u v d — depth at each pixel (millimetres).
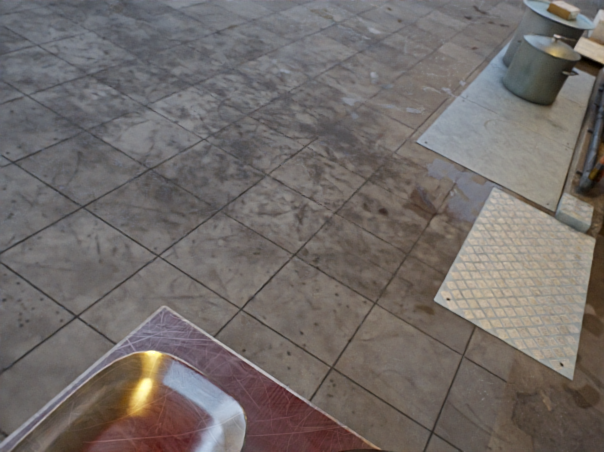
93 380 309
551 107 3353
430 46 3649
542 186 2536
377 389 1438
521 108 3211
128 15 2790
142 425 317
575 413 1552
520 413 1501
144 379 329
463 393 1502
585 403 1591
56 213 1618
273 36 3076
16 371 1222
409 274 1823
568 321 1846
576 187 2528
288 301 1592
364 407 1386
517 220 2253
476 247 2032
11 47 2260
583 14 5694
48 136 1881
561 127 3148
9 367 1224
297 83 2700
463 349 1628
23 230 1536
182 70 2493
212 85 2459
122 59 2426
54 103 2038
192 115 2224
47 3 2654
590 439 1495
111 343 1337
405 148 2481
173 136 2076
